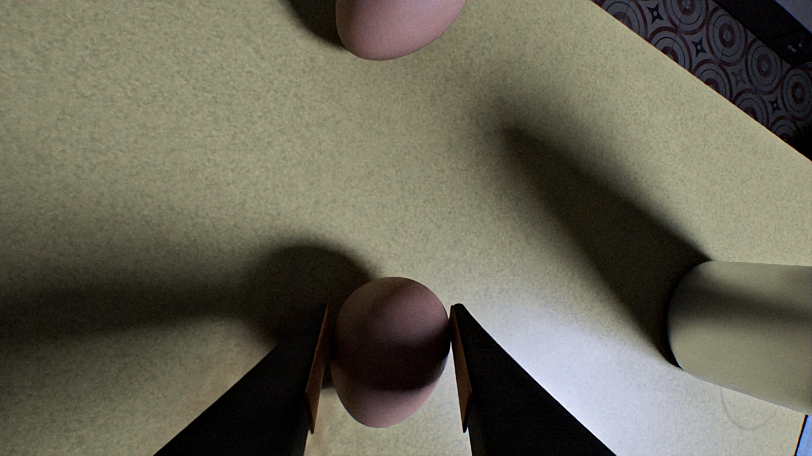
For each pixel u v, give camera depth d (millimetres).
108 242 140
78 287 137
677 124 228
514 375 119
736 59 1360
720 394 242
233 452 94
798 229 265
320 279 164
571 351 206
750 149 249
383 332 128
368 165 170
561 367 204
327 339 145
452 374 184
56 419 135
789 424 264
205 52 149
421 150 177
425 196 178
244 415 103
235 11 152
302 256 161
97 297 139
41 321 134
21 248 132
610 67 212
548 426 104
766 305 179
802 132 1482
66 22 135
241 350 154
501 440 100
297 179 160
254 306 156
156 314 145
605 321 213
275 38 157
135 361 143
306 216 162
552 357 202
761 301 181
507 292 193
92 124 138
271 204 157
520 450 97
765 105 1412
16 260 131
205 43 149
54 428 135
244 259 154
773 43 1364
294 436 103
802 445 268
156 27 144
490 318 190
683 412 232
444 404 182
